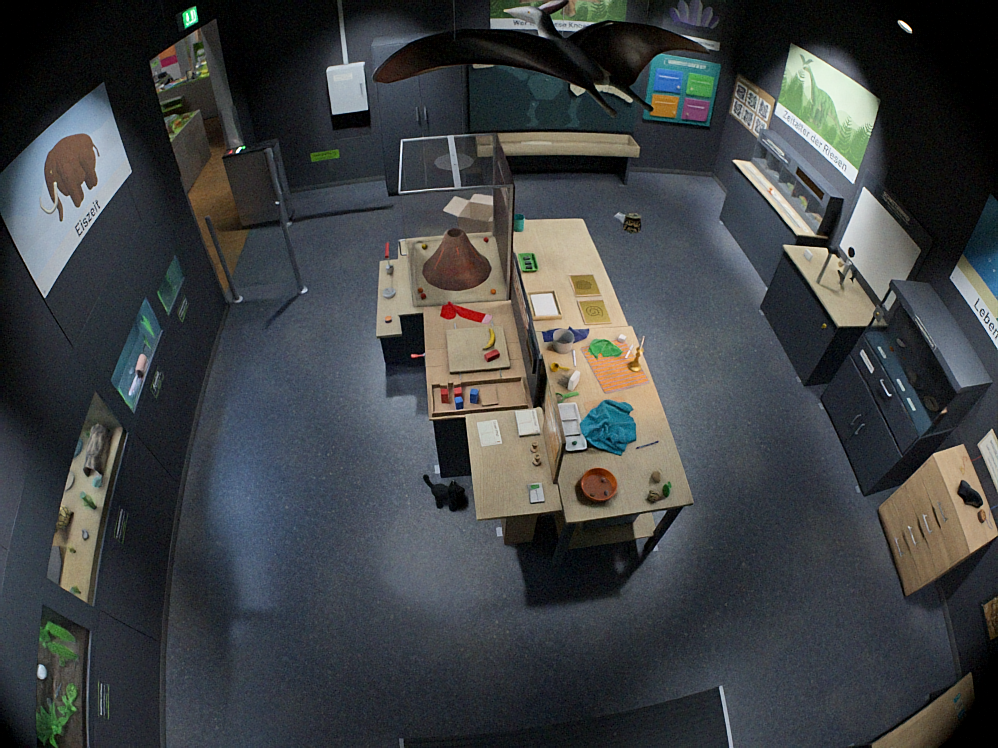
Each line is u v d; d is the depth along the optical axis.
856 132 3.264
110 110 2.264
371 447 3.713
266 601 3.002
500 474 2.575
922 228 2.771
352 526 3.344
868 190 3.329
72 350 2.193
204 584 3.038
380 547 3.259
